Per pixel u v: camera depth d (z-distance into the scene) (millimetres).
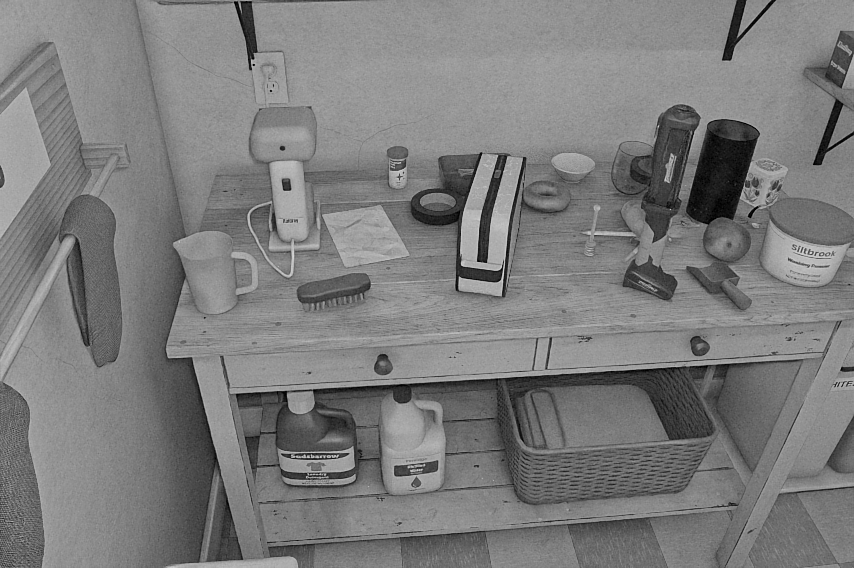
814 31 1604
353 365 1286
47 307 971
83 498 1058
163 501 1465
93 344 933
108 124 1247
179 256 1698
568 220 1513
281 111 1323
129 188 1348
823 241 1260
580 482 1700
